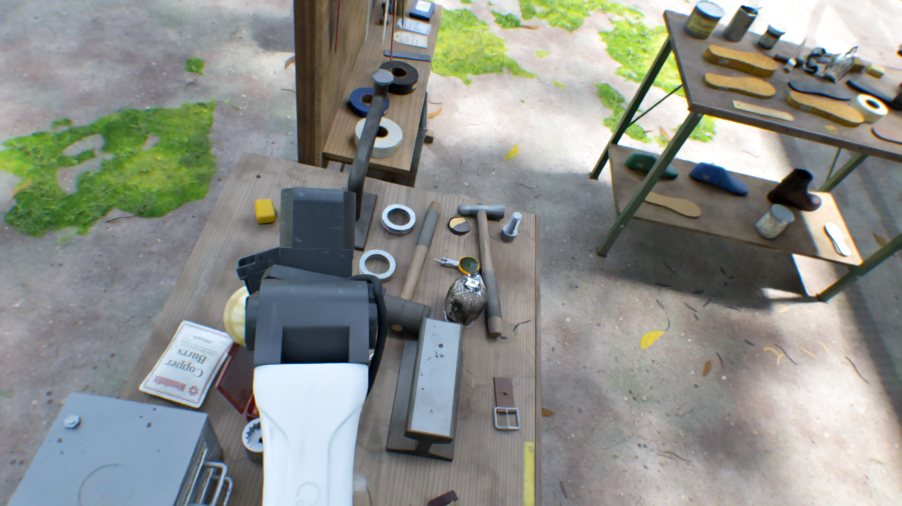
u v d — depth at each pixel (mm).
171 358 788
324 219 387
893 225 2810
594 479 1684
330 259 388
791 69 1878
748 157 2904
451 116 2594
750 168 2848
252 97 2387
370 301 357
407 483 772
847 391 2097
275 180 1053
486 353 923
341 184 1082
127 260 1799
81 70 2271
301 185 1059
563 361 1914
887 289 2501
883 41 4236
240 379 737
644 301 2155
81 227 1837
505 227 1076
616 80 3090
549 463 1685
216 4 2737
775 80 1806
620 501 1660
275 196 1030
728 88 1695
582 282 2148
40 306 1649
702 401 1935
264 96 2407
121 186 1969
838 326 2294
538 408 883
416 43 1786
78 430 602
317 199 385
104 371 1576
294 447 295
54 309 1653
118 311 1690
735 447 1853
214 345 815
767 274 2394
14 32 2322
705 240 2443
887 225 2799
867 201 2890
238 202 1004
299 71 1203
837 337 2256
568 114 2799
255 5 2801
